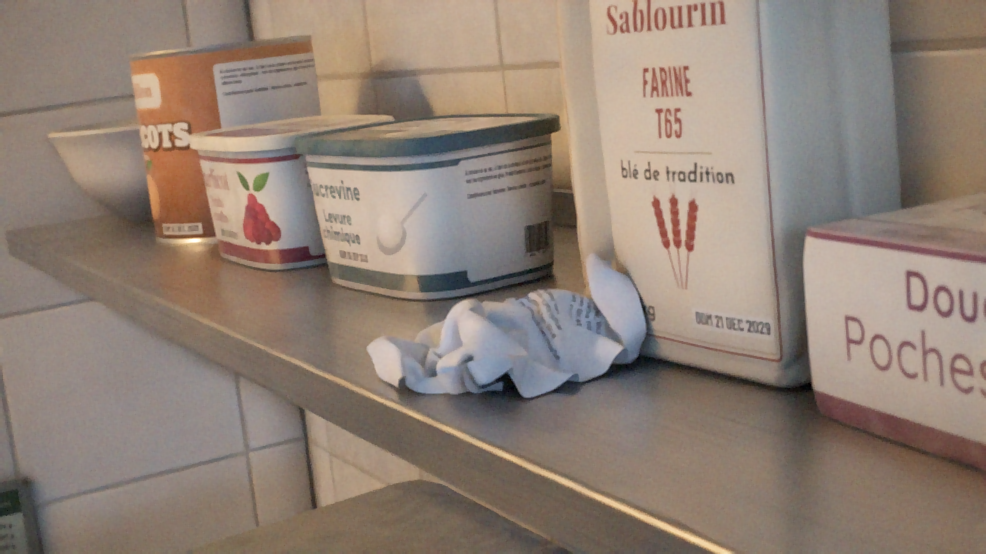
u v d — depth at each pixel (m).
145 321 0.954
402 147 0.771
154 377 1.557
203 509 1.599
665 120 0.561
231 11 1.555
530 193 0.807
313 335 0.741
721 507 0.423
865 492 0.422
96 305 1.519
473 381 0.583
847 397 0.483
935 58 0.691
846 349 0.478
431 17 1.168
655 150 0.569
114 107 1.506
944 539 0.380
